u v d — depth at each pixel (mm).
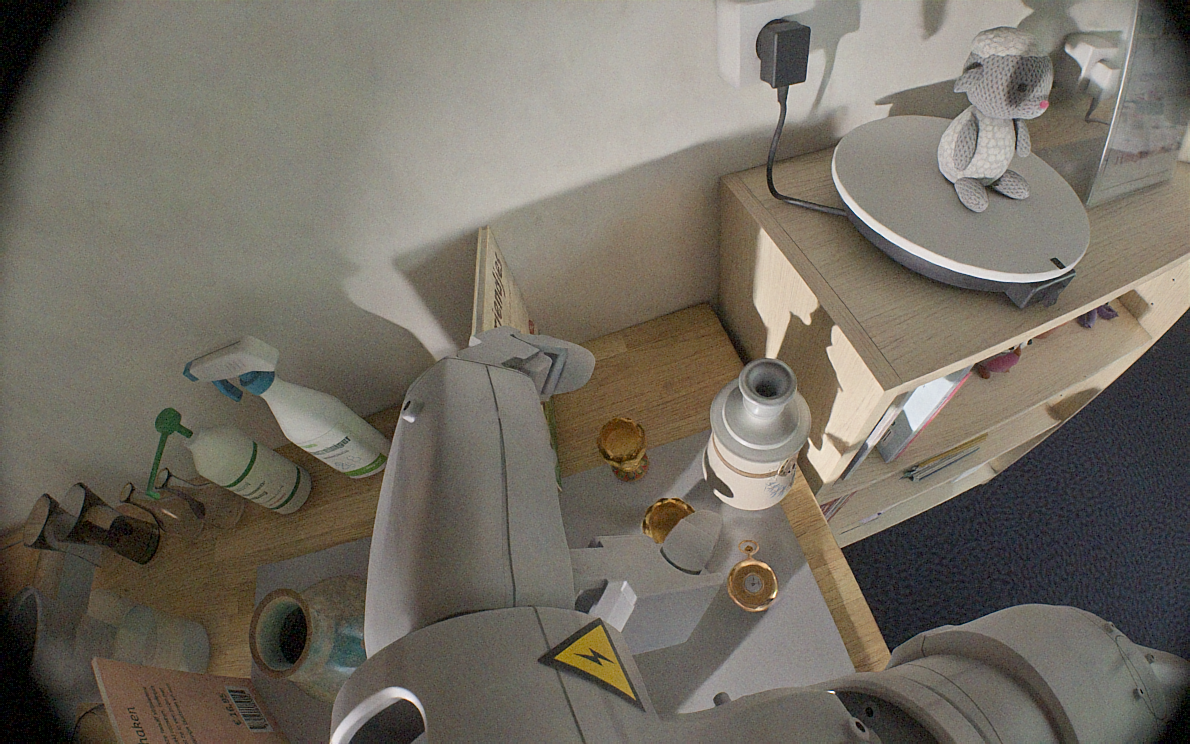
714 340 600
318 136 335
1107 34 400
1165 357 1202
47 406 424
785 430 347
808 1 309
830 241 396
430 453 90
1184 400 1099
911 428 497
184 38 237
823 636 384
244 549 544
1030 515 1079
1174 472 995
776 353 491
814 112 443
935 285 348
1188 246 312
